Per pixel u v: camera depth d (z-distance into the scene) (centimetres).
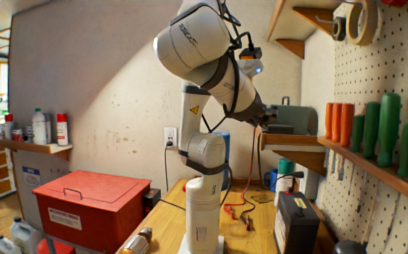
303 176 77.0
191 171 120.8
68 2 122.7
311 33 84.5
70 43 125.5
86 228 86.5
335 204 52.8
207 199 54.1
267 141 66.7
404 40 26.6
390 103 26.6
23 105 139.0
